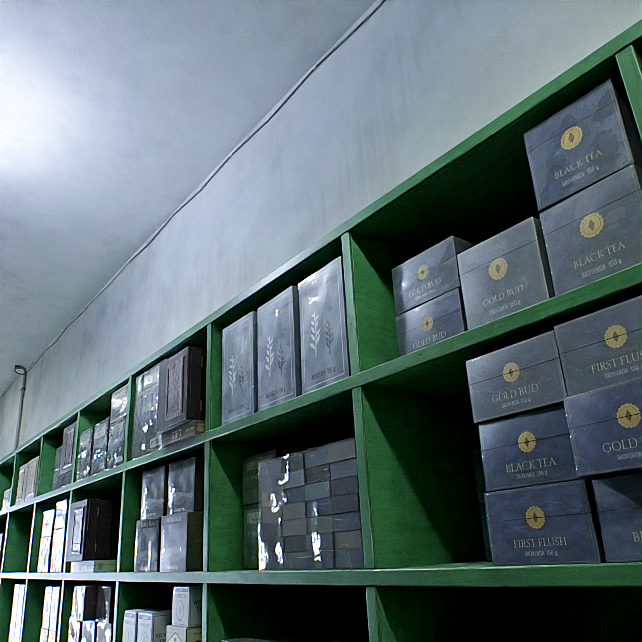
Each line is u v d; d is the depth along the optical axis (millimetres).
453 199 846
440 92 1155
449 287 770
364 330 865
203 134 1814
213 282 1816
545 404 600
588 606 778
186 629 1081
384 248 953
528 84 984
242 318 1145
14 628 2074
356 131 1358
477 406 668
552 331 609
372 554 745
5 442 3982
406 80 1246
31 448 2462
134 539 1433
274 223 1582
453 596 805
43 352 3509
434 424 892
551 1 976
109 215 2209
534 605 838
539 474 595
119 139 1814
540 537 575
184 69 1567
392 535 774
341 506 824
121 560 1399
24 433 3556
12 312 3000
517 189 829
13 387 4106
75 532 1598
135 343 2273
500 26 1059
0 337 3317
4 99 1629
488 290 693
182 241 2082
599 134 614
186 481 1237
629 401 512
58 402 3040
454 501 866
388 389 853
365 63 1381
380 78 1322
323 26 1460
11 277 2638
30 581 2031
